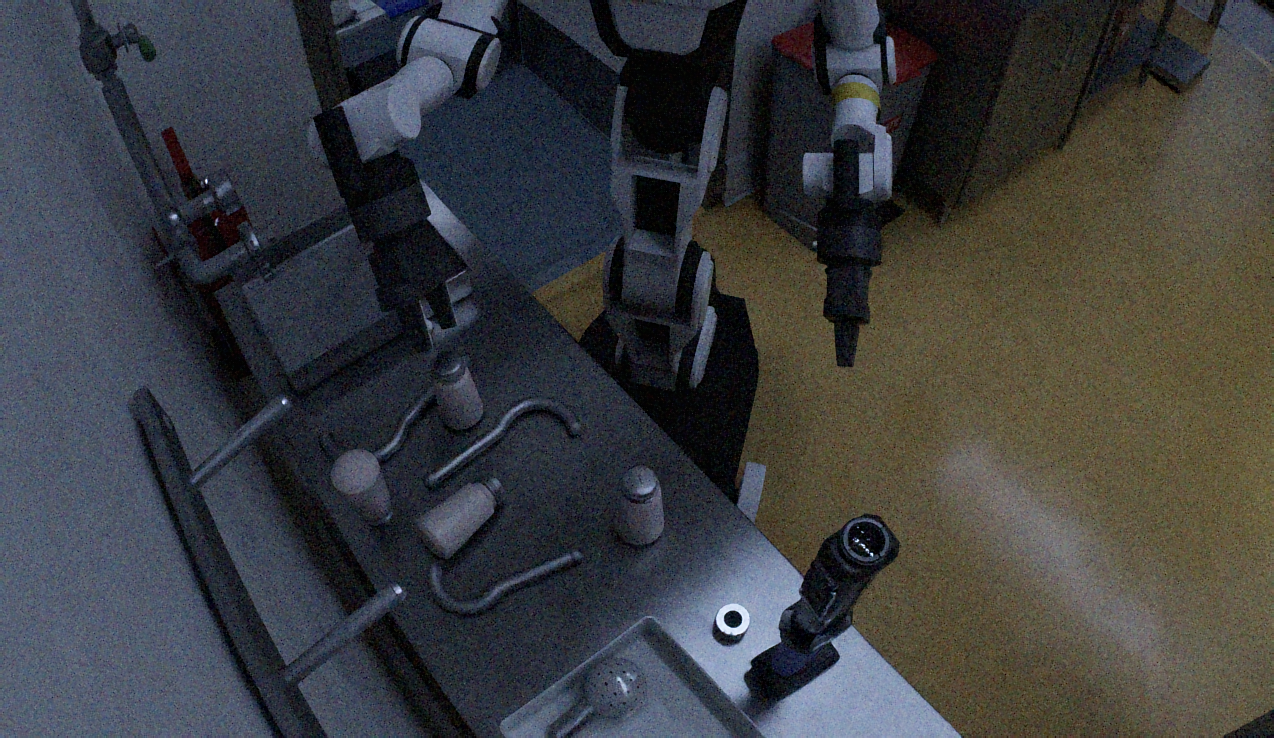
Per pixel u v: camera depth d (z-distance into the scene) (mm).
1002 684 1623
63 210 446
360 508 857
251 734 269
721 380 1939
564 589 870
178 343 814
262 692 300
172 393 589
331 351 1013
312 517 1456
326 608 787
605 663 763
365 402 1019
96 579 209
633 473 835
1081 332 2259
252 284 1146
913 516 1900
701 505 934
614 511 929
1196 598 1705
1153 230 2572
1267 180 2859
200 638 288
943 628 1719
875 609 1756
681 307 1487
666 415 1879
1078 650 1656
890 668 807
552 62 2827
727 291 2341
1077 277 2404
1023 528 1867
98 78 713
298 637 518
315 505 1728
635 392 1918
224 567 346
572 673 769
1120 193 2693
